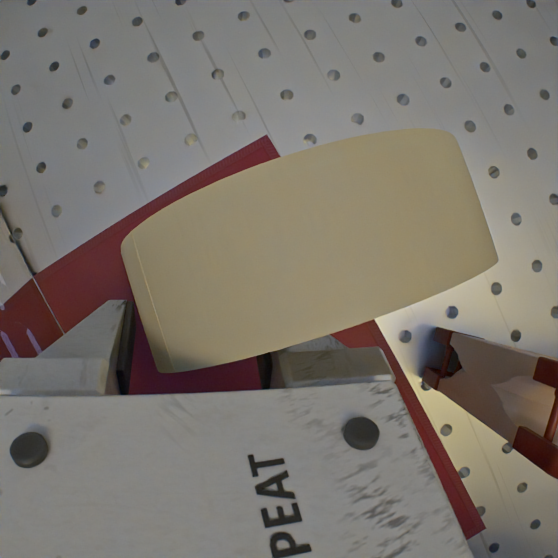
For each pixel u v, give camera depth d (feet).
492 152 0.672
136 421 0.230
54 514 0.178
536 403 0.370
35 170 0.688
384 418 0.250
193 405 0.244
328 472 0.217
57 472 0.196
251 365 0.659
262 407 0.249
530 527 0.654
